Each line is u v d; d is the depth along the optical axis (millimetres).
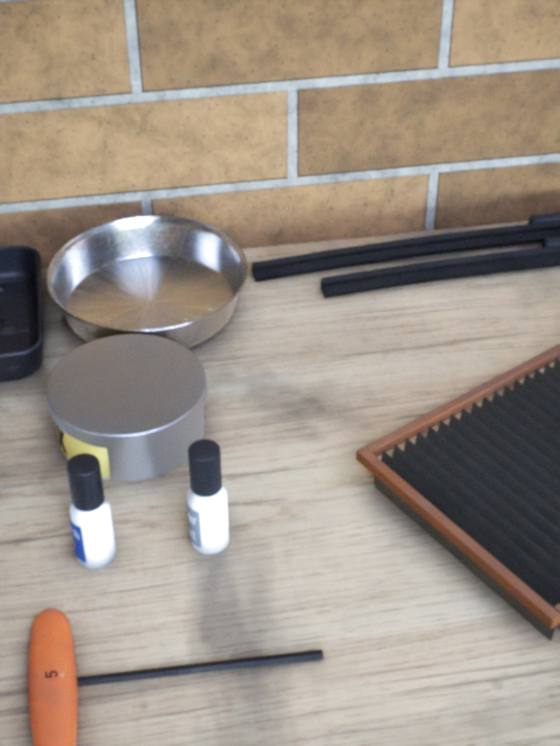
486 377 887
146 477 807
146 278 964
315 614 720
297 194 1018
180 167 984
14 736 657
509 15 949
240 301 960
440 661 694
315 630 711
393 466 780
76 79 923
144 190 992
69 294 947
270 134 979
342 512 784
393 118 988
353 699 674
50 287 907
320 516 781
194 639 707
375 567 748
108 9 893
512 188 1050
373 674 687
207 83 942
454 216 1058
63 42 903
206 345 917
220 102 954
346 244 1021
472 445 788
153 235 982
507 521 736
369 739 655
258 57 936
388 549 759
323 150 996
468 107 993
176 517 781
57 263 933
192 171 988
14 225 992
